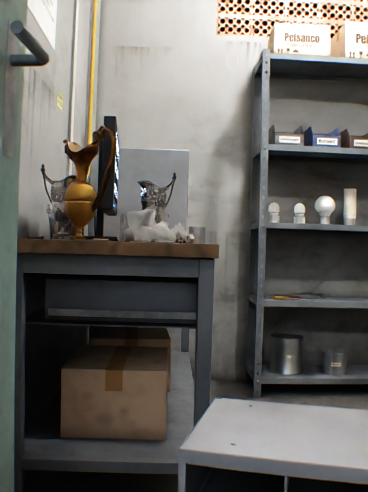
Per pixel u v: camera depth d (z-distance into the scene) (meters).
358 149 2.774
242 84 3.113
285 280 3.121
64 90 2.158
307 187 3.125
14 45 0.717
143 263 1.348
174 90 3.101
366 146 2.791
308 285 3.125
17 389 1.339
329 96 3.129
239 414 1.019
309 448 0.848
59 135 2.099
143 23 3.095
